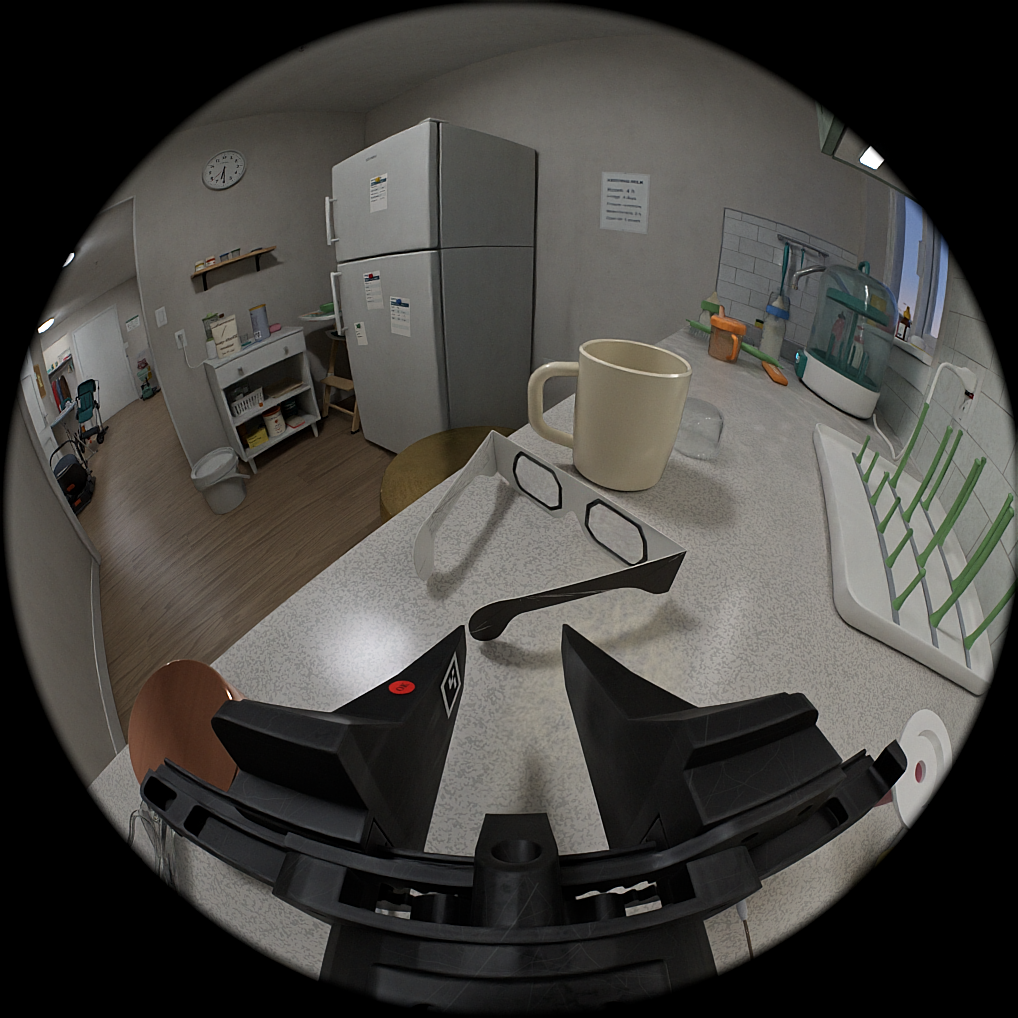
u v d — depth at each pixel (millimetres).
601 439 244
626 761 61
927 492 266
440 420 1556
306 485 1781
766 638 169
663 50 437
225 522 1545
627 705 68
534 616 189
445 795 117
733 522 245
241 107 563
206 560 1338
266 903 54
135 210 569
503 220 1265
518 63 769
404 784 60
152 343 1173
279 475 1858
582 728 90
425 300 1223
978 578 139
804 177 595
